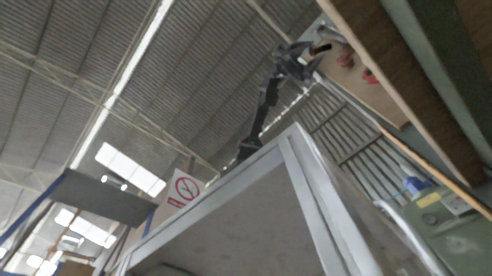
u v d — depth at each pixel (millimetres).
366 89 721
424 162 483
